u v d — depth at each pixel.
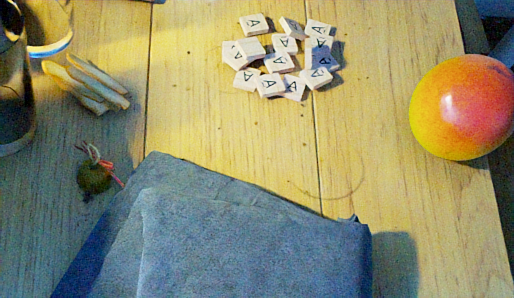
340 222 0.508
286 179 0.566
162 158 0.552
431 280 0.530
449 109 0.524
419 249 0.541
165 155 0.554
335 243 0.493
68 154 0.570
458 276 0.532
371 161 0.576
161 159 0.551
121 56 0.618
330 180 0.567
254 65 0.618
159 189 0.511
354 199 0.559
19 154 0.569
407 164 0.576
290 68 0.611
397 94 0.609
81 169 0.546
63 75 0.591
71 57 0.596
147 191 0.508
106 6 0.644
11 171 0.561
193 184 0.542
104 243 0.519
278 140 0.583
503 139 0.533
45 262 0.526
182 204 0.503
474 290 0.527
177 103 0.597
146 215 0.499
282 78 0.613
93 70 0.599
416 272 0.532
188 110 0.594
